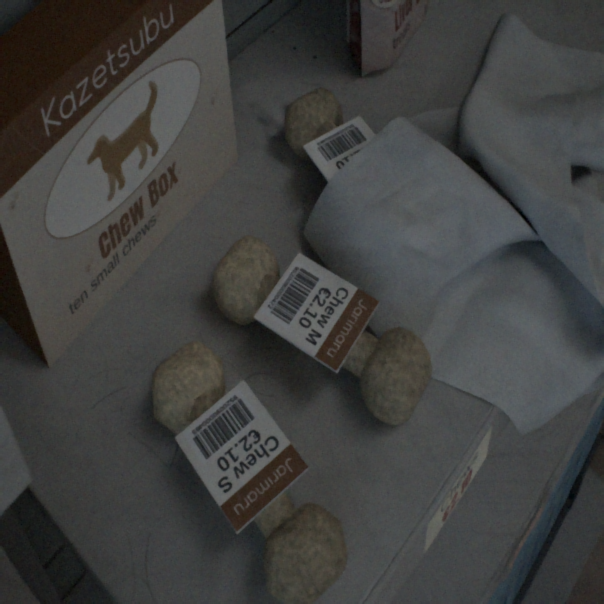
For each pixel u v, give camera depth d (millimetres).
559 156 565
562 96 629
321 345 483
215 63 555
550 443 871
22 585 439
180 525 459
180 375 469
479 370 503
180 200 580
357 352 484
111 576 442
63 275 504
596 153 569
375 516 457
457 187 533
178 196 576
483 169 560
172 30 506
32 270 478
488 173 556
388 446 481
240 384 470
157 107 522
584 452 1134
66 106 454
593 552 1392
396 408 466
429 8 724
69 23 472
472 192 530
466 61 679
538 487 843
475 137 567
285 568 404
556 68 667
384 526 453
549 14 717
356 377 509
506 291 532
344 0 736
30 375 521
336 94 660
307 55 691
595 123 574
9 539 636
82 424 499
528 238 537
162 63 510
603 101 587
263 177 610
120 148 507
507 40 671
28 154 442
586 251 498
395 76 670
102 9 477
